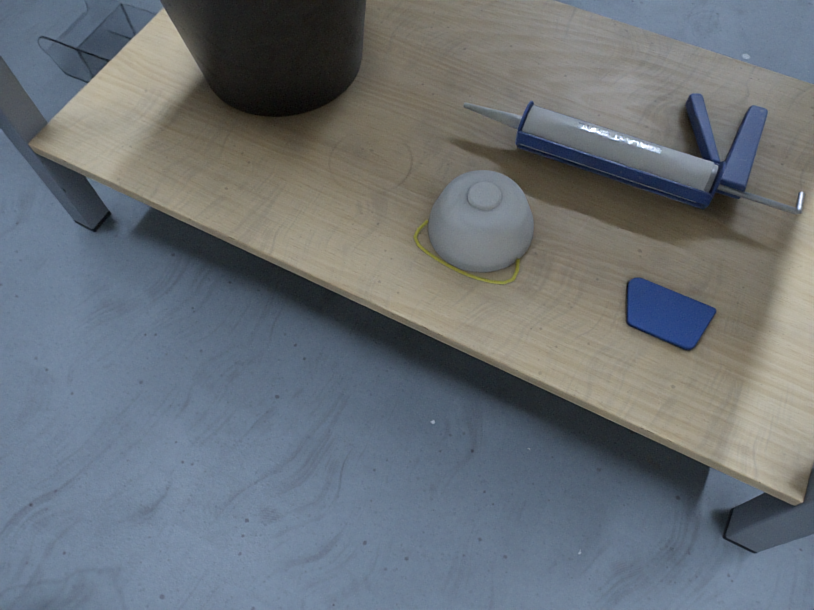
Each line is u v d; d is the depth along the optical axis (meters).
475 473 0.848
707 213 0.781
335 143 0.839
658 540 0.808
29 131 0.845
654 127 0.842
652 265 0.751
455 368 0.914
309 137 0.844
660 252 0.758
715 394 0.680
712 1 1.237
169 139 0.846
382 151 0.831
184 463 0.860
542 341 0.710
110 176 0.821
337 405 0.893
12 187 1.068
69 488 0.848
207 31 0.728
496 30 0.925
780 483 0.639
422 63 0.899
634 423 0.668
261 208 0.795
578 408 0.885
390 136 0.842
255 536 0.818
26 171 1.082
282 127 0.852
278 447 0.868
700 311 0.717
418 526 0.820
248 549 0.811
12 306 0.969
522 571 0.795
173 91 0.884
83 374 0.919
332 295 0.969
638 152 0.761
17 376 0.919
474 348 0.708
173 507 0.835
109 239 1.019
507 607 0.777
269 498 0.838
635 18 1.220
